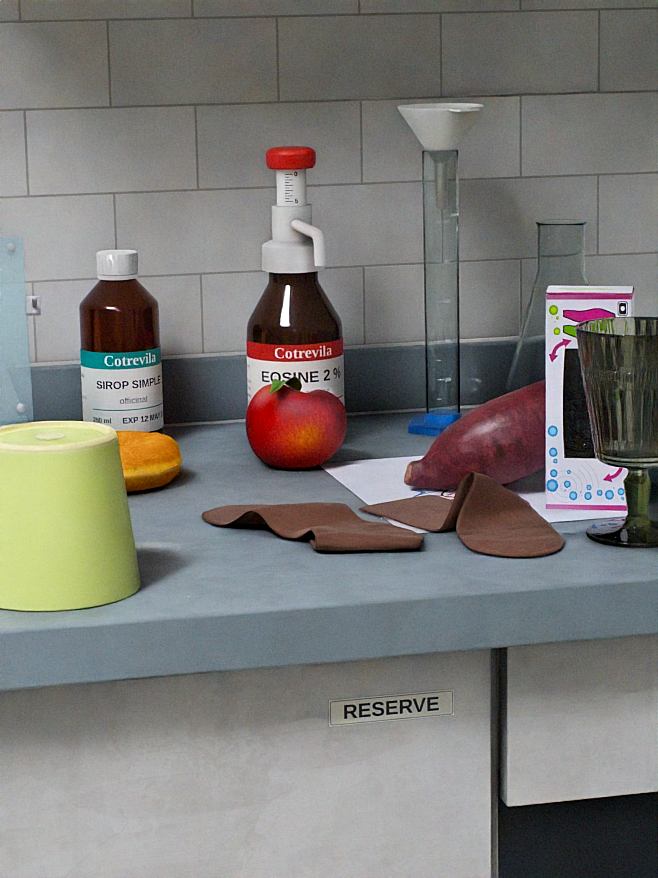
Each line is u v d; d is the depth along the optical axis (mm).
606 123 2003
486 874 1467
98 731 1386
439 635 1397
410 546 1494
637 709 1468
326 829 1434
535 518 1572
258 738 1411
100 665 1350
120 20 1886
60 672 1345
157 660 1358
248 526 1580
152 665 1358
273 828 1425
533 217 2004
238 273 1952
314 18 1923
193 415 1958
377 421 1960
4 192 1892
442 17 1949
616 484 1597
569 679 1452
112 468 1387
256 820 1422
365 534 1499
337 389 1842
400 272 1986
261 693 1405
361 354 1982
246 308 1960
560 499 1607
